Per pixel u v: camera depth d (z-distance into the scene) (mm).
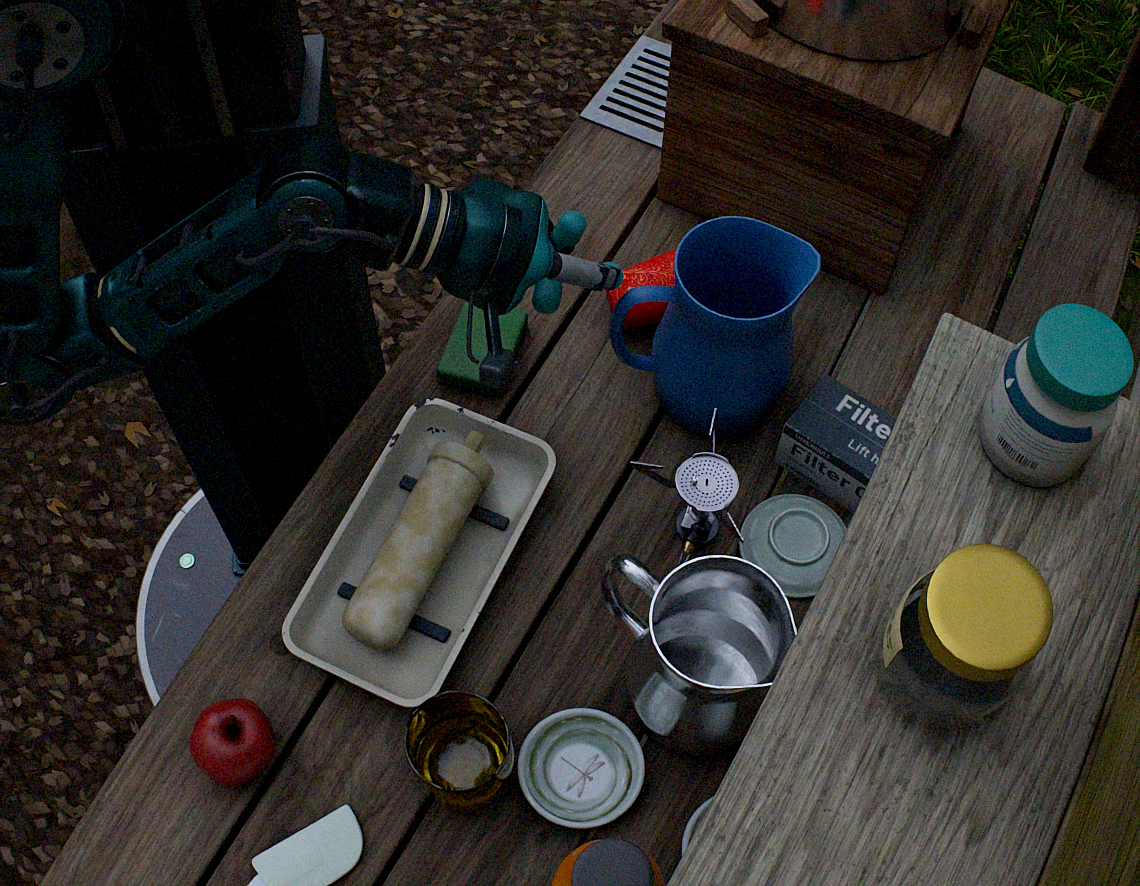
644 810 930
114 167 943
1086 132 1303
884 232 1103
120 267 858
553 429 1098
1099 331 553
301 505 1057
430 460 1026
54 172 679
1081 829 487
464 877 901
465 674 984
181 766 938
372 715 965
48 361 836
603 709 971
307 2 2552
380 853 909
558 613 1012
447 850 911
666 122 1133
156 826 911
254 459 1371
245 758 888
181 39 844
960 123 1274
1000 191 1250
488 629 1004
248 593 1015
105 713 1762
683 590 886
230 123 920
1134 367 878
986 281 1189
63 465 1975
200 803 923
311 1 2553
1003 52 2513
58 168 679
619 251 1198
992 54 2507
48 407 863
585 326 1153
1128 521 597
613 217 1218
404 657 987
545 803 918
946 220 1227
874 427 1027
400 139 2337
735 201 1174
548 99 2393
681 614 965
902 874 510
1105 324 555
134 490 1954
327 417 1308
